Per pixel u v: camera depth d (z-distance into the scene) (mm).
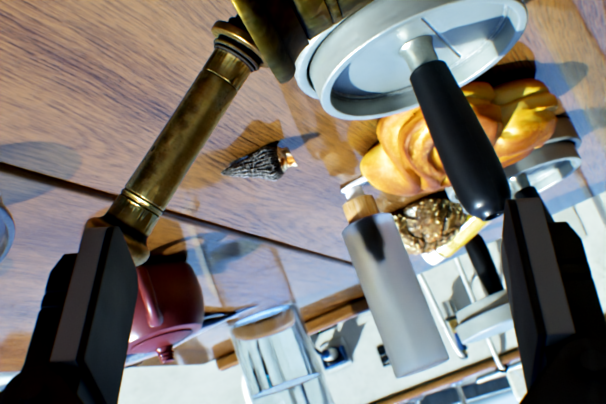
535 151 750
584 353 147
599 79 711
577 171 1003
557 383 145
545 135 643
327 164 666
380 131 608
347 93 484
